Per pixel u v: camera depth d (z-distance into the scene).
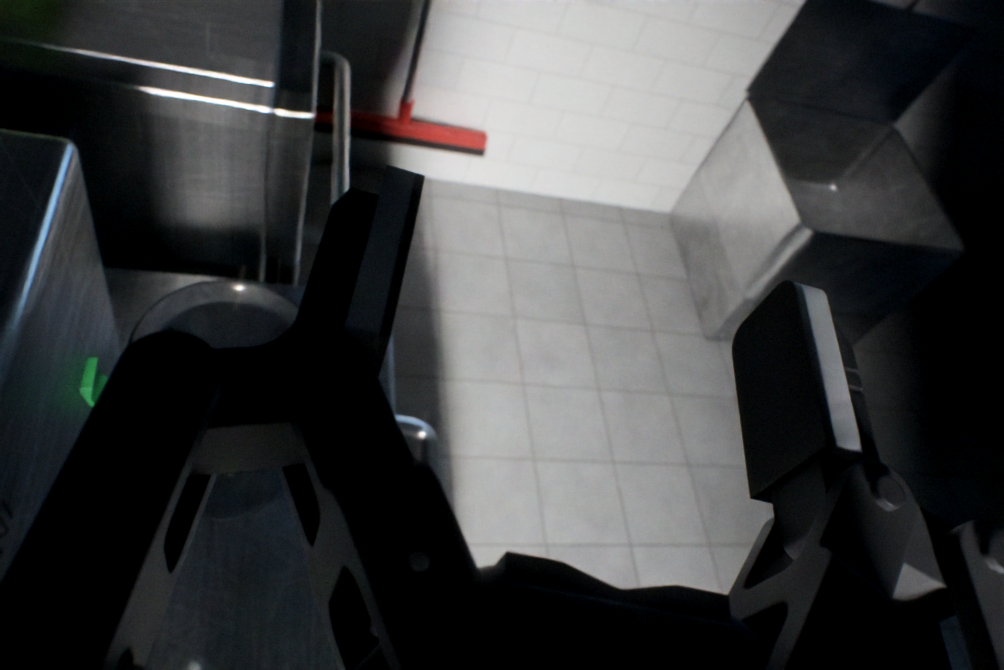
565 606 0.090
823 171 2.206
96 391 0.435
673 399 1.900
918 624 0.123
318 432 0.092
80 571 0.076
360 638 0.103
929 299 2.463
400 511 0.084
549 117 1.959
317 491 0.091
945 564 0.114
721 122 2.032
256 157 0.570
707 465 1.814
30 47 0.501
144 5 0.557
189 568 0.498
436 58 1.777
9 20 0.509
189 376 0.091
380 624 0.078
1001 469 2.107
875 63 1.909
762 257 1.821
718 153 2.040
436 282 1.889
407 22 1.692
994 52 1.926
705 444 1.849
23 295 0.321
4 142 0.360
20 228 0.336
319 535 0.096
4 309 0.313
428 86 1.841
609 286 2.062
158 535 0.081
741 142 1.940
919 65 1.929
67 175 0.365
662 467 1.772
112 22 0.537
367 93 1.840
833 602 0.094
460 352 1.788
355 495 0.084
